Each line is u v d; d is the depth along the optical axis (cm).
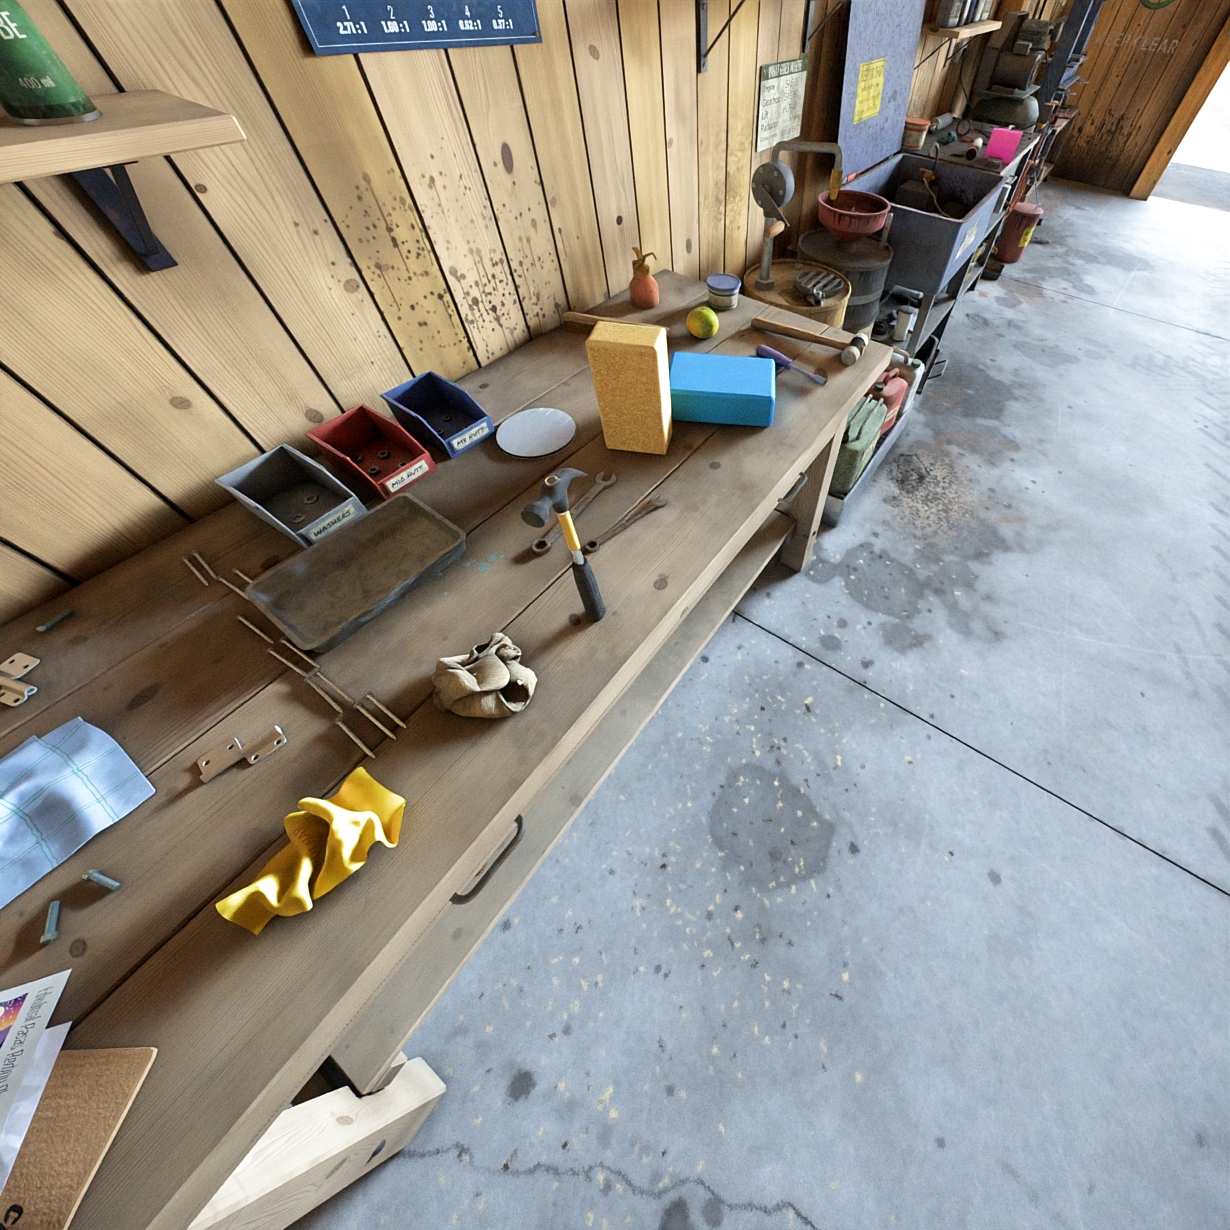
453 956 92.9
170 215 65.0
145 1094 42.5
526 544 81.8
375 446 93.8
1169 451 247.9
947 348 299.1
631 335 81.6
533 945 115.4
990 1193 96.2
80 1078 42.6
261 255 74.2
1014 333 315.9
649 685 128.0
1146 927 124.3
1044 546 202.9
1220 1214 96.2
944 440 242.9
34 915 49.4
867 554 194.9
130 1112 41.9
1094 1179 98.1
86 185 58.3
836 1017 110.7
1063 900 126.9
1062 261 396.0
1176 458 244.6
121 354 66.7
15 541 66.0
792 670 162.3
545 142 103.0
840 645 169.0
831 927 120.7
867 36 177.7
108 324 64.6
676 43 119.5
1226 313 352.9
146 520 76.2
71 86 49.0
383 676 66.6
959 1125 101.6
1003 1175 97.7
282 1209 64.6
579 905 120.5
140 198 62.4
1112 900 127.5
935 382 274.9
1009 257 384.5
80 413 65.9
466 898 59.8
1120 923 124.6
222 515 81.9
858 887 126.1
